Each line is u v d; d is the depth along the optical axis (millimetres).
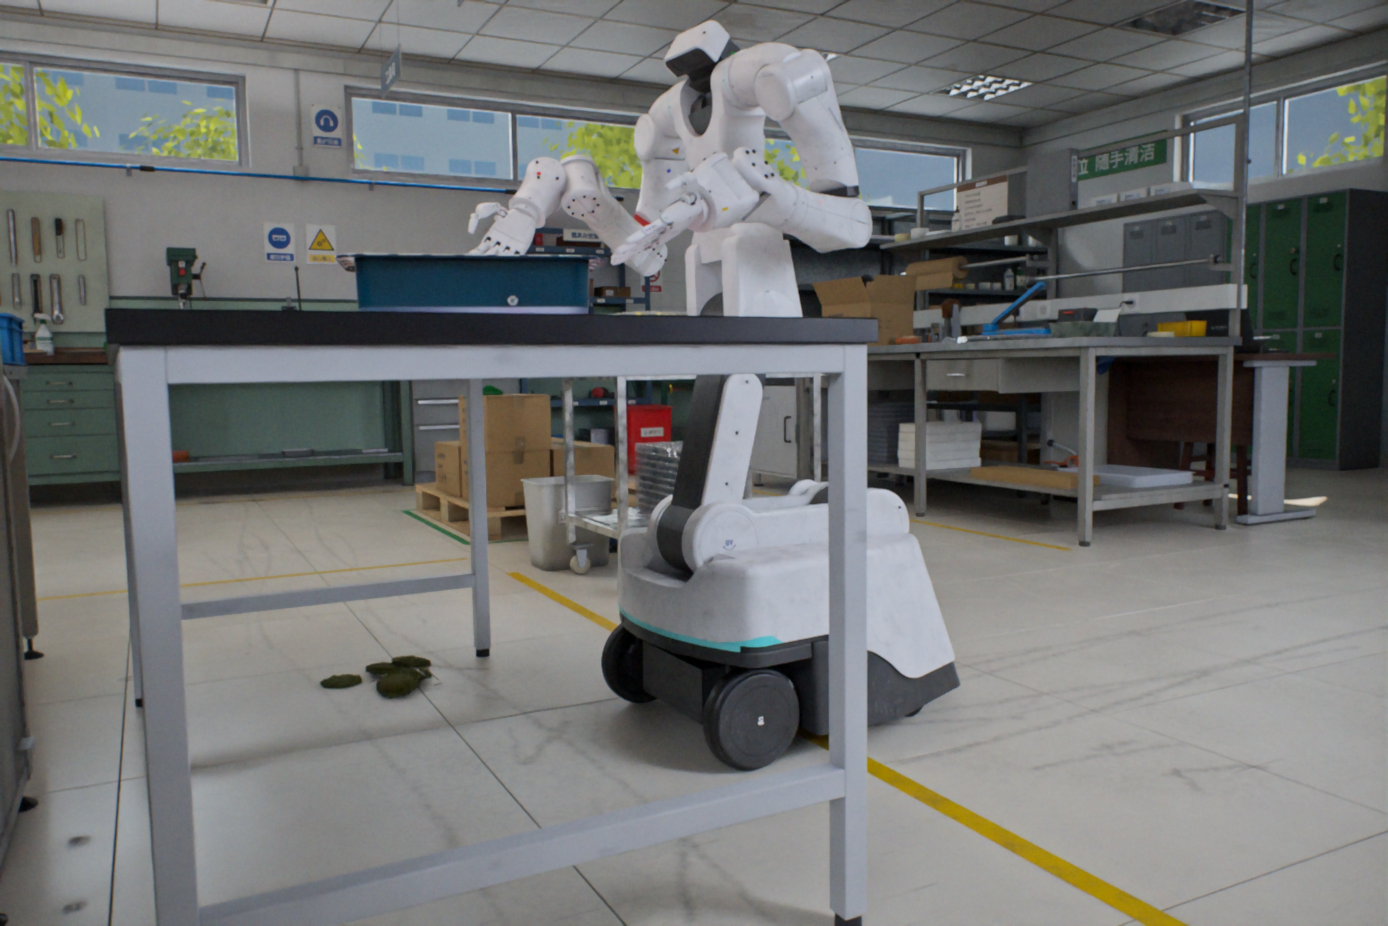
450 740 2092
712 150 2002
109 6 6124
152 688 946
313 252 7056
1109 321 4673
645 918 1402
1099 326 4257
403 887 1069
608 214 2183
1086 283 9193
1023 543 4294
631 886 1489
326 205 7077
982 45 7137
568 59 7304
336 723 2204
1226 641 2744
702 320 1175
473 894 1473
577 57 7260
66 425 5911
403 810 1760
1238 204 4428
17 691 1742
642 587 2042
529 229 2044
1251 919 1376
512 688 2429
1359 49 6999
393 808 1769
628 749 2027
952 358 4814
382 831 1681
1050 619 3009
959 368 4767
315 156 7023
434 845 1628
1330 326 6868
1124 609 3118
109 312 900
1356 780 1825
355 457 6687
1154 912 1396
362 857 1591
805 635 1901
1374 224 6857
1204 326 4507
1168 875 1498
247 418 6953
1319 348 6940
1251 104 7855
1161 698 2287
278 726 2191
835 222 1864
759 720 1889
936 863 1544
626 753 2006
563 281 1308
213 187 6761
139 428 926
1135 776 1857
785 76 1793
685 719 2196
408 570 3905
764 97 1848
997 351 4555
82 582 3770
